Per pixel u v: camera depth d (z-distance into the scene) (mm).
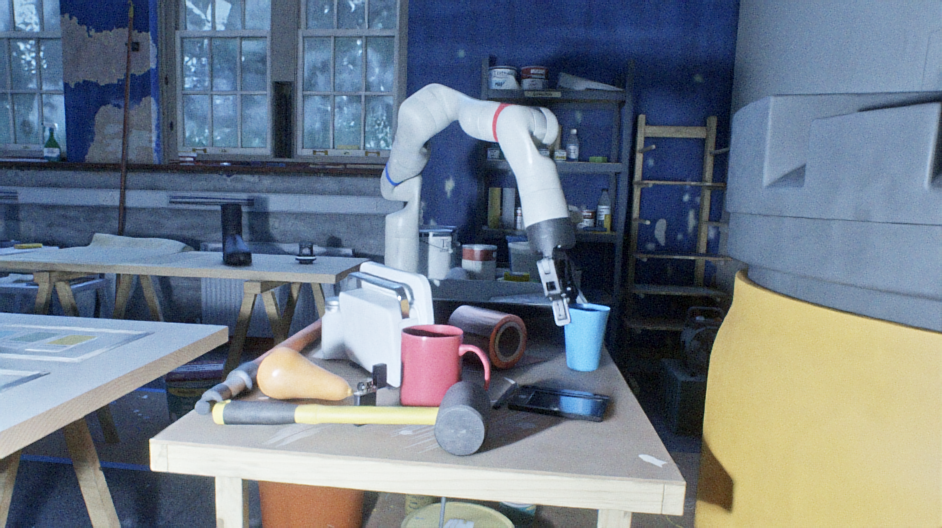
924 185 464
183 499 2159
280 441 686
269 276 2422
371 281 912
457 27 3780
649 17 3644
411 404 792
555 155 3445
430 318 854
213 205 4106
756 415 640
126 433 2713
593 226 3728
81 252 2840
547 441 709
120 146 4136
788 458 587
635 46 3674
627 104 3317
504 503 2046
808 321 595
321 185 4009
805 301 614
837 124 535
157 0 4080
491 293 1496
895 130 484
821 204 553
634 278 3854
